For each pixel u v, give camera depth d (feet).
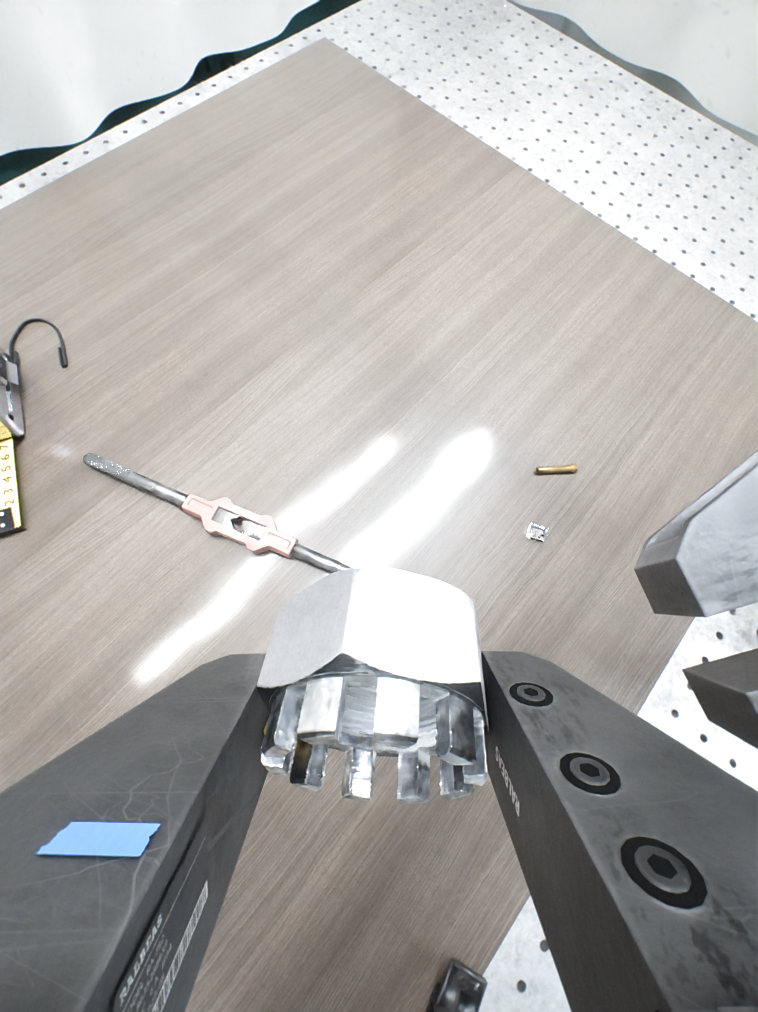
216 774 0.216
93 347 1.251
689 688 1.086
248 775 0.269
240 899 0.867
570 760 0.215
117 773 0.207
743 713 0.221
